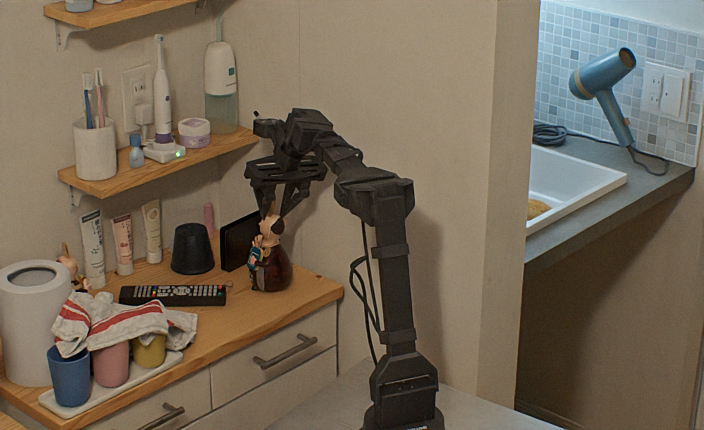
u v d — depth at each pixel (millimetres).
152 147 2365
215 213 2652
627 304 3205
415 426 1992
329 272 2484
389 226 1937
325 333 2461
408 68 2191
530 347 3467
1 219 2258
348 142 2342
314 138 2150
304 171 2334
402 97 2220
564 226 2659
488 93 2090
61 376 2015
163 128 2343
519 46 2103
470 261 2228
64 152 2320
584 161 2917
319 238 2474
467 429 2130
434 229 2263
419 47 2160
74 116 2314
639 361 3232
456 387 2344
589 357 3339
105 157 2261
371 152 2310
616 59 2870
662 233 3072
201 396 2252
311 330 2427
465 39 2088
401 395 1970
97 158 2255
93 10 2164
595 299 3269
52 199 2330
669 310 3124
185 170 2556
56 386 2031
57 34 2230
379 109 2265
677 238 3047
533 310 3421
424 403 1993
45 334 2069
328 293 2410
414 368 1975
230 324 2297
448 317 2304
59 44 2238
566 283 3317
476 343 2276
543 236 2616
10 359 2097
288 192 2362
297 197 2335
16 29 2170
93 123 2300
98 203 2414
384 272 1944
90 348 2030
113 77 2355
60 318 2059
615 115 2935
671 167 2947
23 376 2097
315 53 2331
